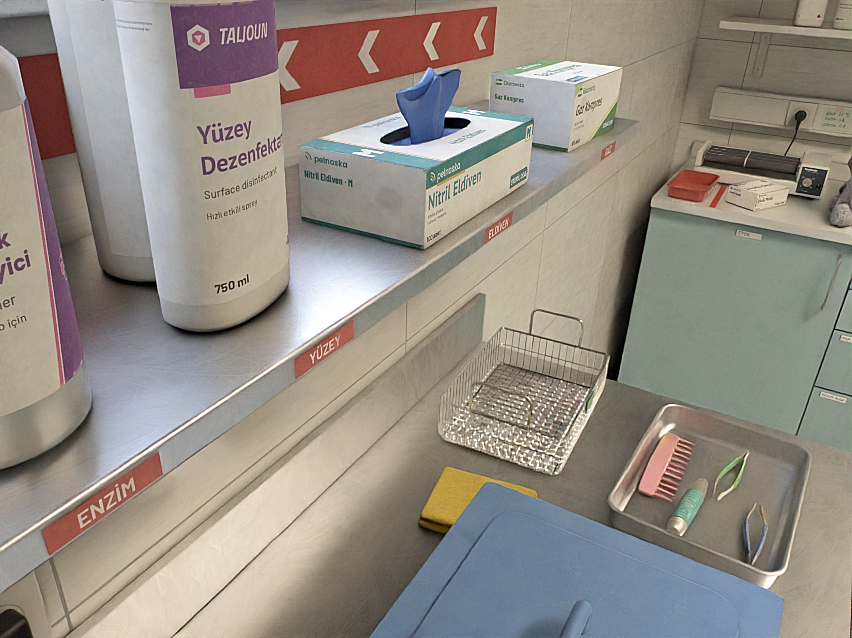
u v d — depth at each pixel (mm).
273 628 776
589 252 1986
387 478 1001
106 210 454
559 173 760
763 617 625
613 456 1064
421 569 658
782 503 984
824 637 792
